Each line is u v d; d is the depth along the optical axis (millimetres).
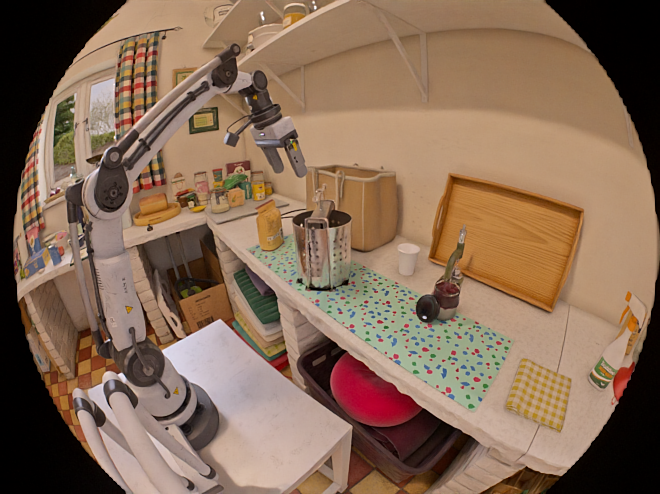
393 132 915
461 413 350
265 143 501
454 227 797
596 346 386
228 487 275
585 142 415
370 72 884
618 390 204
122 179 225
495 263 697
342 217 764
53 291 1045
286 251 932
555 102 444
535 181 581
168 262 1831
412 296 671
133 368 259
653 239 243
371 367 513
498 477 322
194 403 356
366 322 586
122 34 863
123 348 261
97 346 266
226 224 1225
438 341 515
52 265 804
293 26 644
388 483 730
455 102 688
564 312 536
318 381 954
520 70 483
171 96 241
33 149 579
